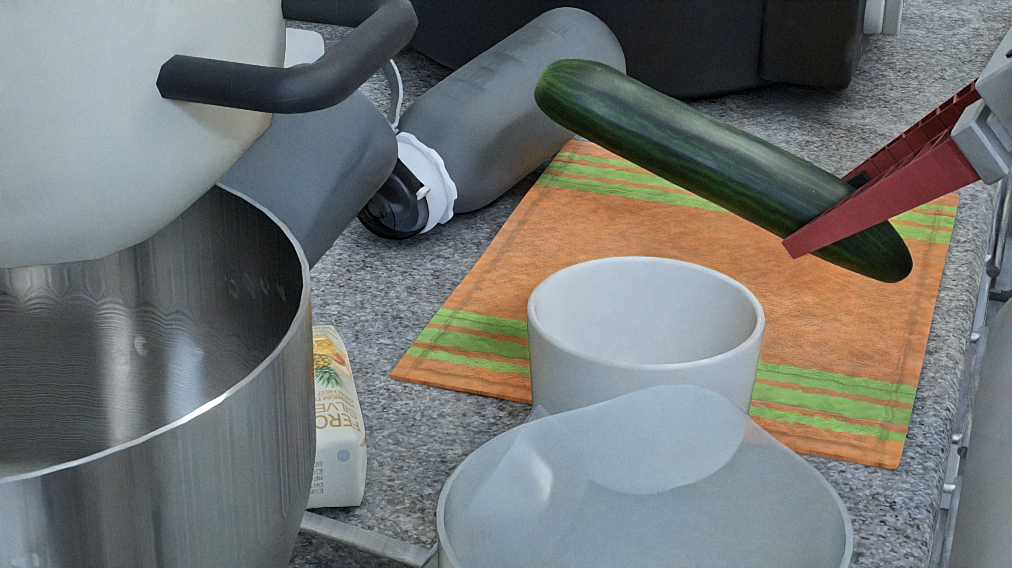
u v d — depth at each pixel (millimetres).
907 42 1281
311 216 776
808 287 929
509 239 974
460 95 977
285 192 768
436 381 836
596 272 780
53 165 394
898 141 825
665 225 994
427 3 1173
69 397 612
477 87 983
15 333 607
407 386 837
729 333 771
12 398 611
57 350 609
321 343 787
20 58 380
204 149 421
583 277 778
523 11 1122
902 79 1214
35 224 402
